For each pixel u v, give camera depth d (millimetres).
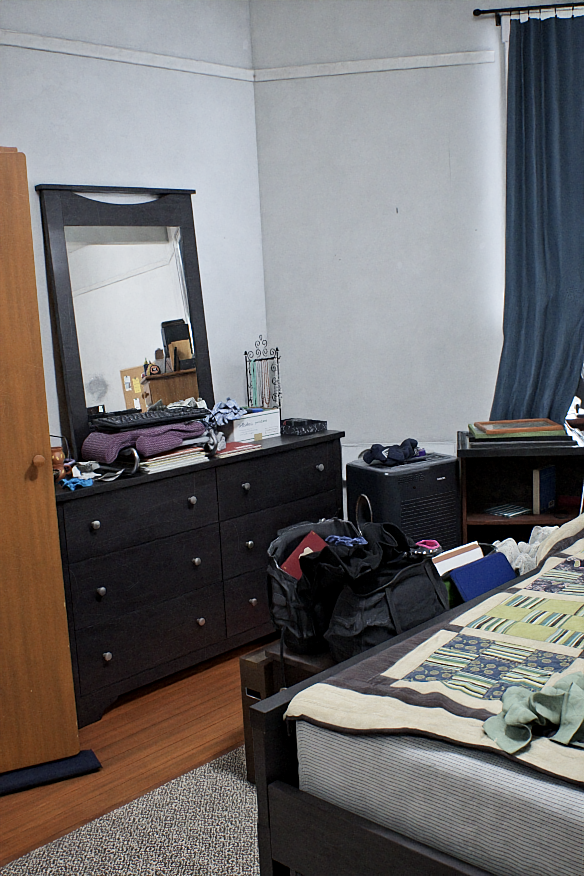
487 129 4196
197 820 2713
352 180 4329
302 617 2694
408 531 3828
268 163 4377
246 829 2656
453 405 4422
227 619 3820
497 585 3052
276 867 2152
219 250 4259
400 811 1910
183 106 4050
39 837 2666
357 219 4354
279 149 4359
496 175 4222
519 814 1707
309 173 4355
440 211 4288
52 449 3382
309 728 2055
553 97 4039
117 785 2939
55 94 3601
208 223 4200
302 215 4392
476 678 2125
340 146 4312
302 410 4543
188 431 3647
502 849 1745
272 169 4379
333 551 2563
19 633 2904
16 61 3472
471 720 1899
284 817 2085
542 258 4164
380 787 1935
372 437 4510
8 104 3464
